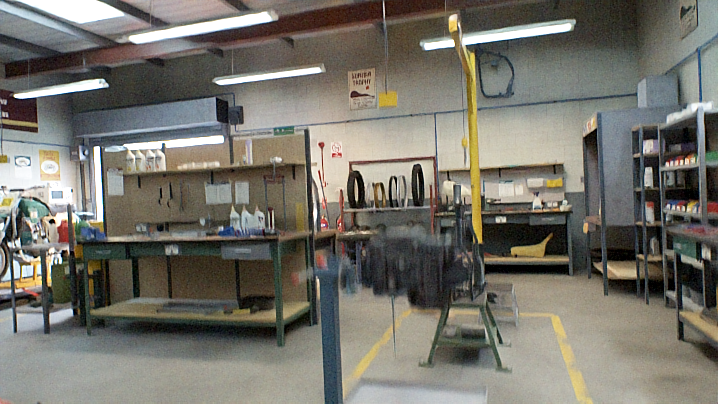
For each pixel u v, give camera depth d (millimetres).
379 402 1617
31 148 8792
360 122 7887
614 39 6744
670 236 5626
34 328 4858
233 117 8434
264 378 3218
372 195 7856
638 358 3276
